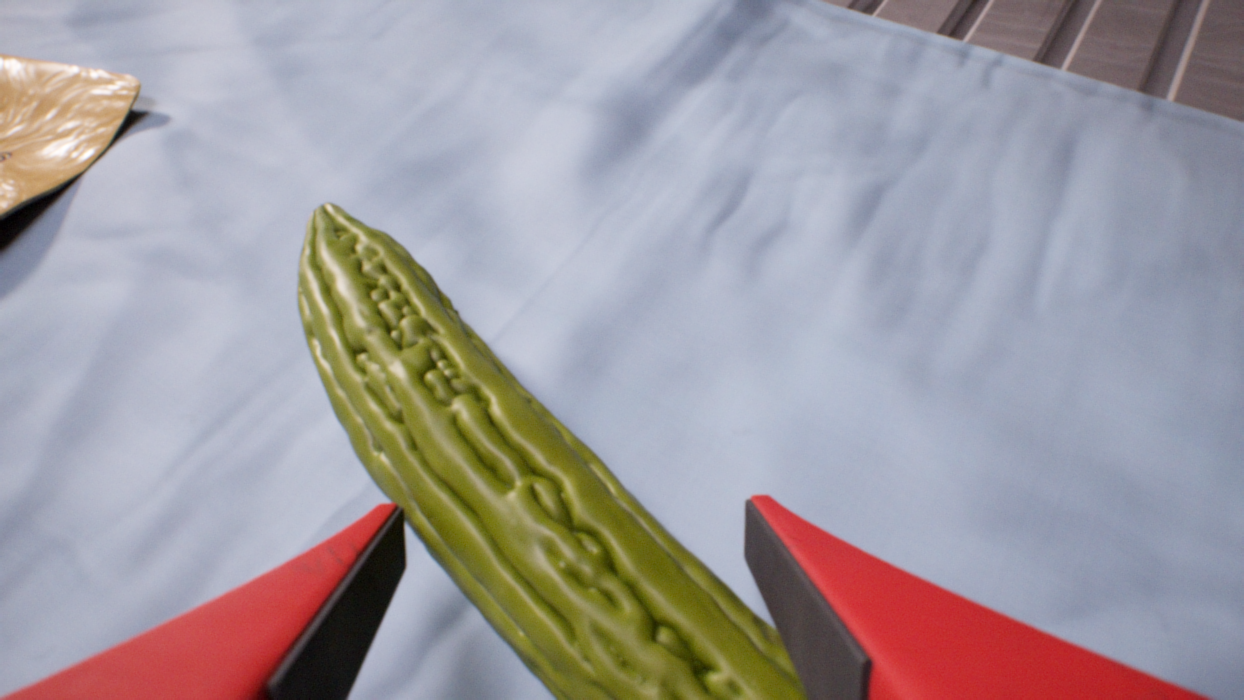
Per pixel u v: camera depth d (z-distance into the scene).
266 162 0.244
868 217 0.226
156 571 0.166
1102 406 0.187
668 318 0.205
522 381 0.193
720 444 0.183
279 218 0.230
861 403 0.189
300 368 0.198
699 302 0.208
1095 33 0.279
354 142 0.249
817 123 0.251
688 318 0.205
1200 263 0.213
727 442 0.183
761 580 0.137
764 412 0.188
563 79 0.267
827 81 0.264
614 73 0.261
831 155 0.242
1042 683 0.082
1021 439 0.182
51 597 0.164
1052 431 0.183
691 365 0.196
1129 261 0.214
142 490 0.178
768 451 0.182
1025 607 0.160
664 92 0.257
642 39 0.274
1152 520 0.170
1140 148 0.242
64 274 0.218
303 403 0.191
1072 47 0.277
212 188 0.238
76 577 0.166
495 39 0.282
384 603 0.129
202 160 0.245
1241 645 0.154
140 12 0.296
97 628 0.159
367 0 0.299
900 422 0.186
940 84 0.262
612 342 0.200
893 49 0.274
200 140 0.251
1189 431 0.183
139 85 0.256
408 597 0.163
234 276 0.216
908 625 0.095
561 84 0.265
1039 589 0.162
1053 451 0.180
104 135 0.249
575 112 0.251
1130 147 0.242
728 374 0.194
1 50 0.283
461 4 0.296
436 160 0.244
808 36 0.280
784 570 0.122
